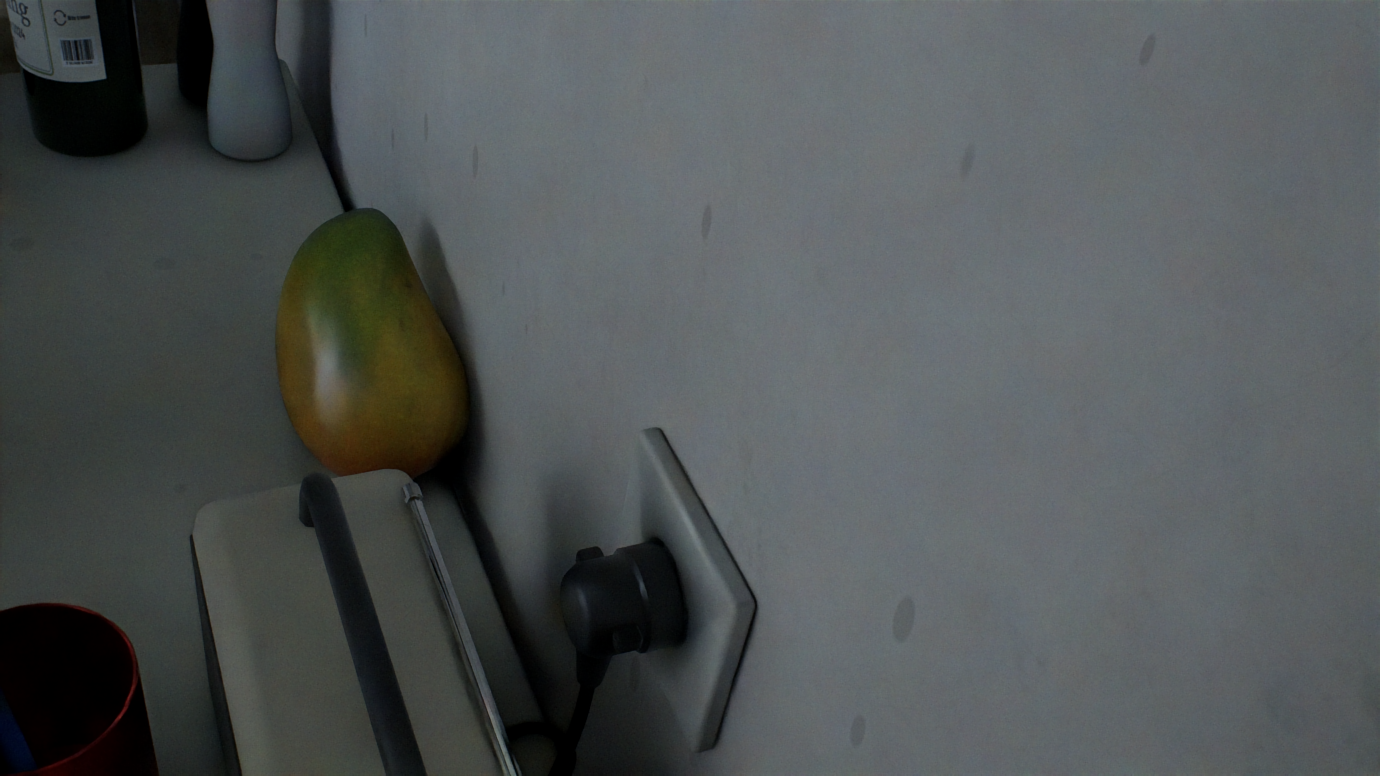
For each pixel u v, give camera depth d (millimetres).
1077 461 264
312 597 502
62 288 798
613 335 493
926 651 327
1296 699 223
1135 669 258
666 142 422
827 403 353
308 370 676
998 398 284
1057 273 261
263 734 459
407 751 421
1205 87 220
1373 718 209
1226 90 216
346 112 893
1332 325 204
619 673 549
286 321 689
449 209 684
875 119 311
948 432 304
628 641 435
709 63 385
